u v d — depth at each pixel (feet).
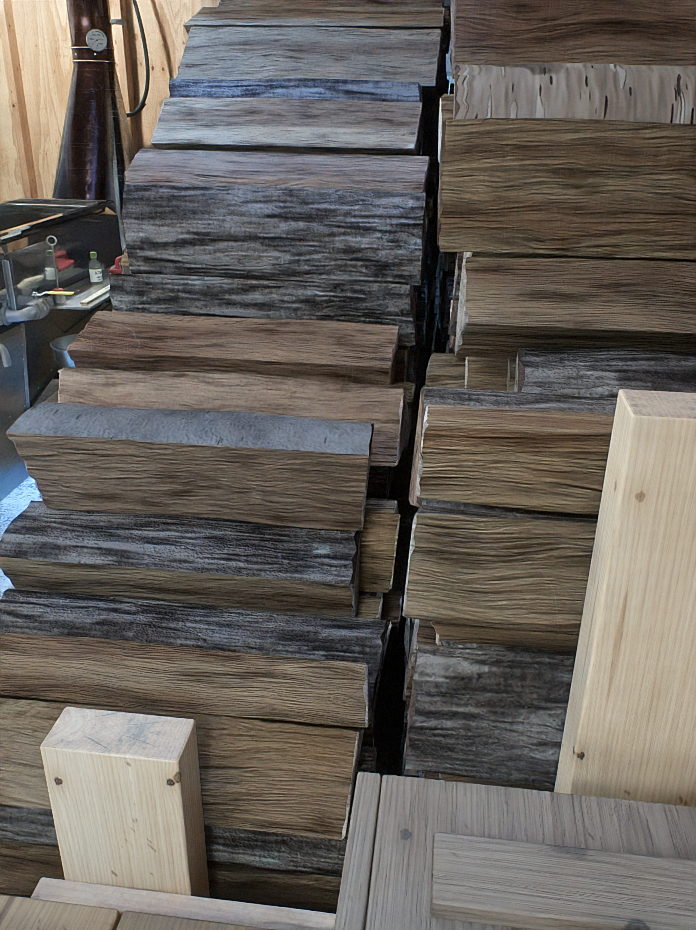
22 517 2.392
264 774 1.857
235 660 1.950
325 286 2.948
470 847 1.154
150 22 13.705
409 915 1.096
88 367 2.801
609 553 1.313
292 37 3.502
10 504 9.105
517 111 1.988
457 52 2.631
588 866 1.129
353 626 2.220
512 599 1.540
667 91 1.968
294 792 1.854
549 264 2.089
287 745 1.849
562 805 1.270
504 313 1.965
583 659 1.463
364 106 3.276
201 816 1.828
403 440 2.710
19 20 13.946
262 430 2.204
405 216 2.845
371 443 2.412
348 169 3.092
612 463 1.328
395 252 2.897
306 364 2.658
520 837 1.214
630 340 1.966
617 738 1.460
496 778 1.746
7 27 13.766
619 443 1.287
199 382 2.694
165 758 1.626
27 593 2.350
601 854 1.147
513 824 1.236
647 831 1.228
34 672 1.921
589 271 2.068
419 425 1.845
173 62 13.918
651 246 2.054
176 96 3.443
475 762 1.739
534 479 1.511
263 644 2.177
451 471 1.522
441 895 1.084
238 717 1.912
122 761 1.638
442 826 1.230
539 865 1.129
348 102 3.293
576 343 2.029
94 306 9.624
